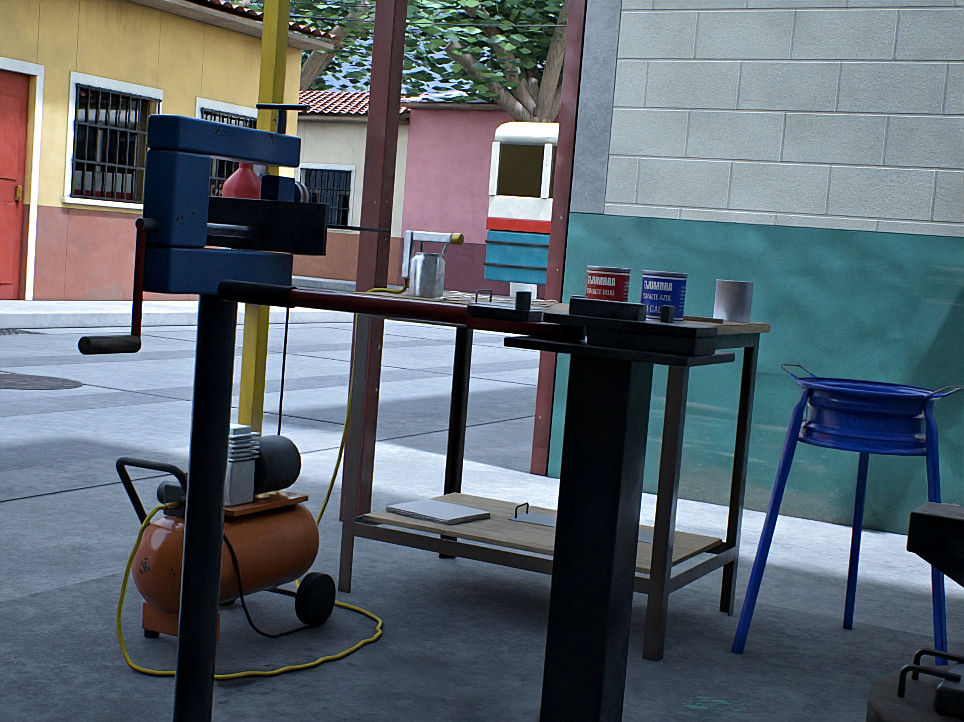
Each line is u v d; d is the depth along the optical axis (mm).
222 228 2099
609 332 1625
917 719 1437
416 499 5265
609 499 1644
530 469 6081
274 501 3367
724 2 5576
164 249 1977
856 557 3786
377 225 4639
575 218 5920
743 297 3744
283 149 2176
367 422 4705
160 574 3097
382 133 4616
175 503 3152
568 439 1667
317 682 3021
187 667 2142
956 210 5186
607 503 1646
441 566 4202
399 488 5471
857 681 3347
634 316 1631
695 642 3579
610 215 5846
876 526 5370
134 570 3156
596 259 5882
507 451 6705
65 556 3960
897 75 5269
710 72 5615
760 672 3358
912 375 5285
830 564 4676
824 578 4453
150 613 3234
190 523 2128
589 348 1616
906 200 5271
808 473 5488
